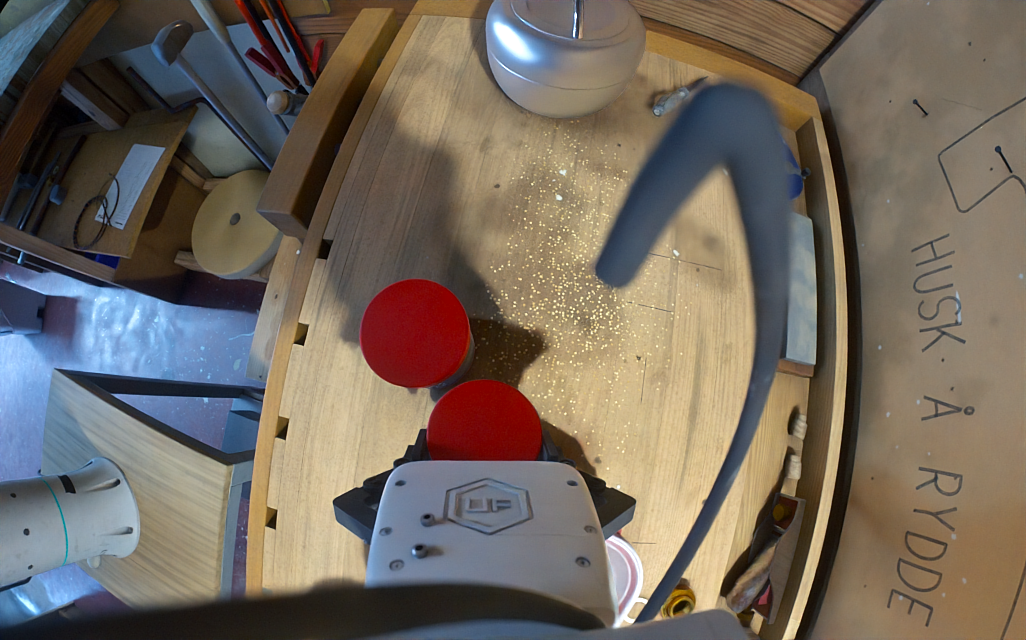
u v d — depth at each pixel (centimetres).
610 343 35.7
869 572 28.3
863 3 31.9
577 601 10.9
